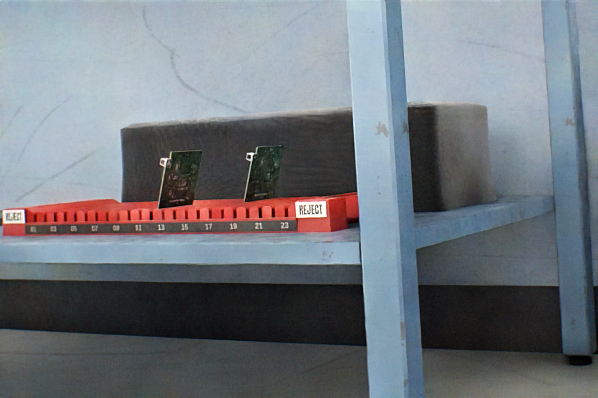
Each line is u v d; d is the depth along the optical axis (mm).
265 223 1173
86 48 2056
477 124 1480
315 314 1812
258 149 1300
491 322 1664
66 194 2081
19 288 2135
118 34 2018
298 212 1153
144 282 1985
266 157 1320
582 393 1353
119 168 2018
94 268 2048
